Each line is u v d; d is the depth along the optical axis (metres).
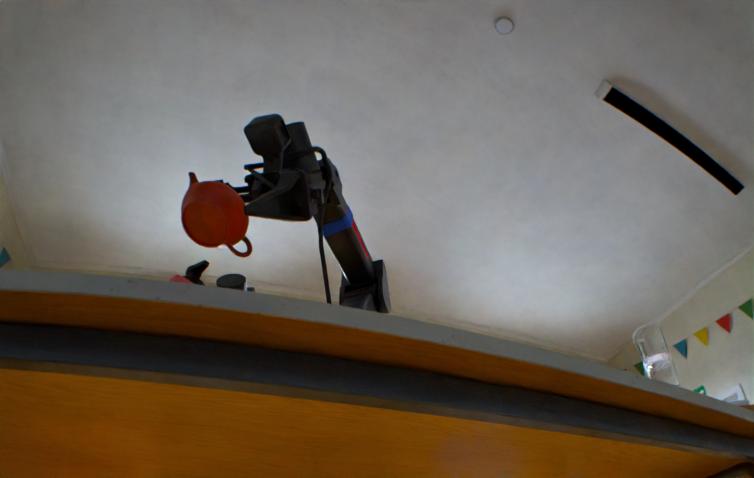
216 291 0.310
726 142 2.116
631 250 3.245
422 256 3.398
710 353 3.484
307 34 1.733
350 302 0.719
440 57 1.893
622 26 1.548
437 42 1.805
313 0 1.543
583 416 0.454
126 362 0.311
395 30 1.739
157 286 0.295
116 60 1.640
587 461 0.665
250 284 3.566
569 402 0.454
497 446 0.590
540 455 0.630
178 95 1.964
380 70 1.971
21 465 0.595
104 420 0.468
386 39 1.790
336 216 0.662
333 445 0.566
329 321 0.333
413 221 3.058
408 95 2.126
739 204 2.600
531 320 4.191
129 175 2.424
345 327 0.339
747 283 3.060
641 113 2.024
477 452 0.608
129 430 0.497
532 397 0.437
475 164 2.588
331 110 2.202
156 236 2.972
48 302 0.278
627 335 4.392
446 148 2.477
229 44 1.724
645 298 3.810
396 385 0.386
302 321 0.333
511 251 3.339
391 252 3.349
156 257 3.172
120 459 0.585
